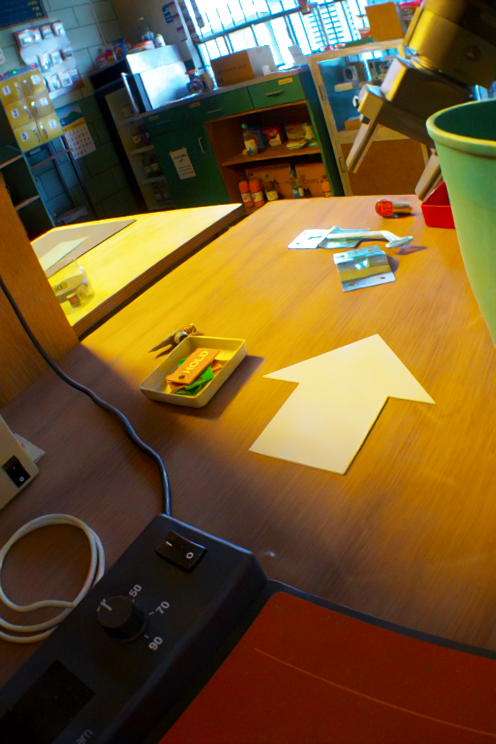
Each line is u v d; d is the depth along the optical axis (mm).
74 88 3039
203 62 3161
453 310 369
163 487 300
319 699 158
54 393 456
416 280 424
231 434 331
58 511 314
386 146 2266
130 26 3170
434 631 175
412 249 478
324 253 531
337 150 2448
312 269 506
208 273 582
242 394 365
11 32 2551
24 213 2892
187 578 204
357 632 180
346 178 2526
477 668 145
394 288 424
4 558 287
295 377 360
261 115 3101
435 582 196
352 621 185
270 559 238
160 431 357
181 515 283
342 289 451
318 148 2499
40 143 2709
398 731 135
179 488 302
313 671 170
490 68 316
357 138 428
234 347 411
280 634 190
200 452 325
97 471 339
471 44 300
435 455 259
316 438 301
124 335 512
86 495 321
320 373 355
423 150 2154
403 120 377
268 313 455
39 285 487
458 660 152
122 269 703
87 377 461
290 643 185
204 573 204
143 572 213
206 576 202
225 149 2904
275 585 216
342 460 279
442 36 307
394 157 2279
